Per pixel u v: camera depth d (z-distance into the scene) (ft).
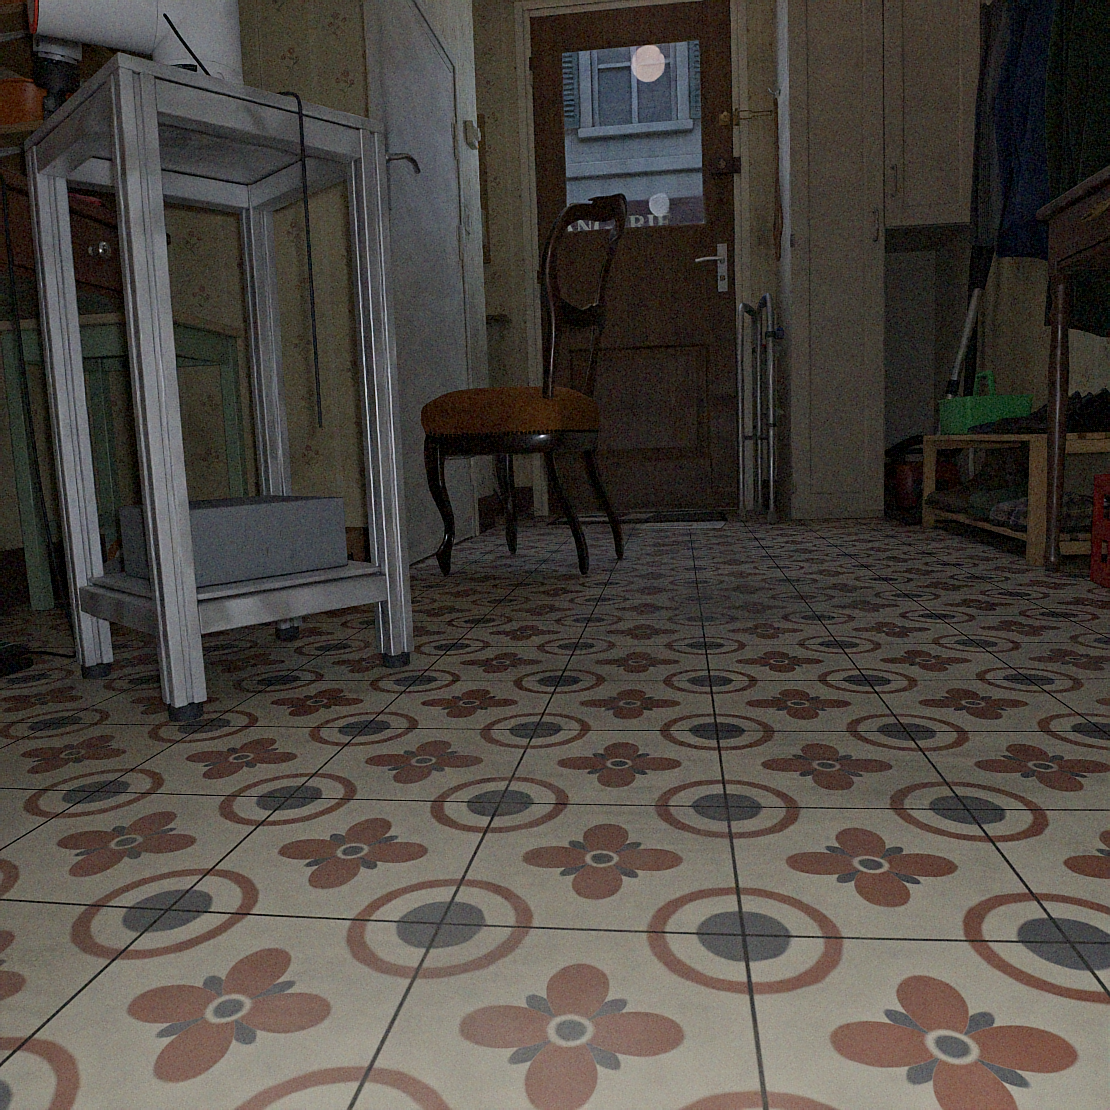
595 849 2.234
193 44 3.656
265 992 1.676
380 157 3.886
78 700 3.786
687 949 1.774
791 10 9.896
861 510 10.633
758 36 11.449
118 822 2.491
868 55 9.854
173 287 6.952
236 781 2.784
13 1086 1.424
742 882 2.036
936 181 9.967
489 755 2.945
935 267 11.525
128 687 3.977
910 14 9.754
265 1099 1.389
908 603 5.253
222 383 6.763
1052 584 5.690
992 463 8.799
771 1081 1.392
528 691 3.693
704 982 1.662
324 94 6.583
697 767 2.767
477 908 1.966
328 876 2.137
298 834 2.380
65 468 3.979
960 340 9.578
